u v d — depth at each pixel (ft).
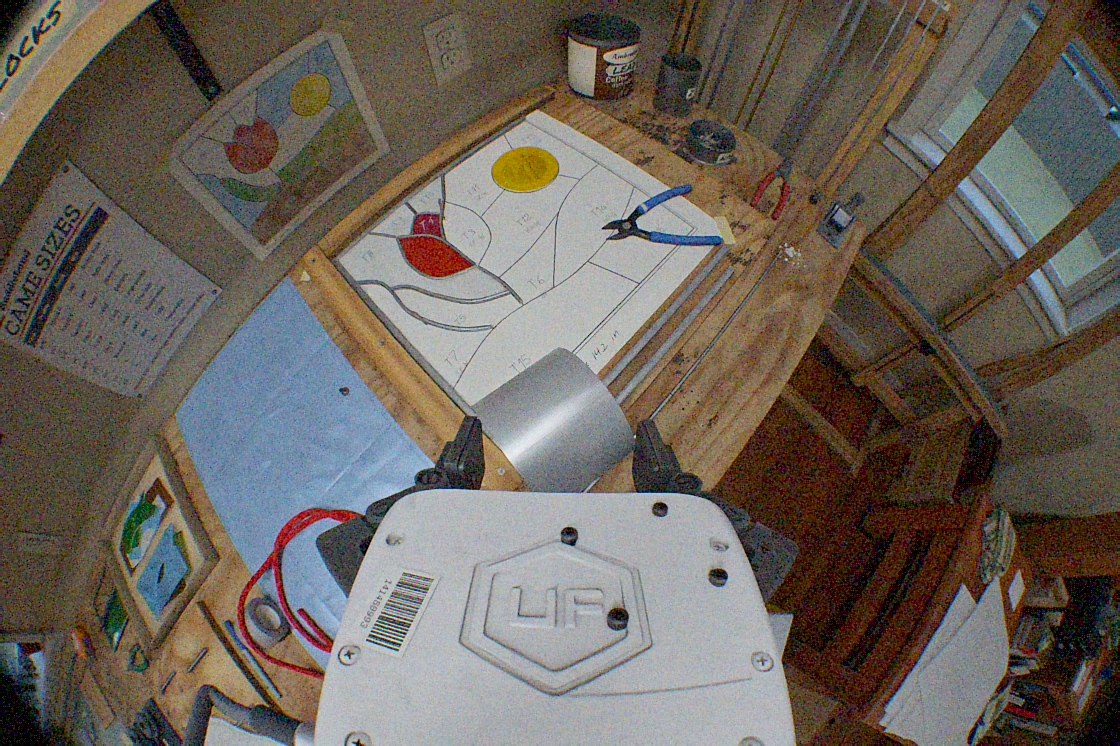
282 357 1.579
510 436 0.505
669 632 0.211
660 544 0.290
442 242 1.683
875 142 2.570
